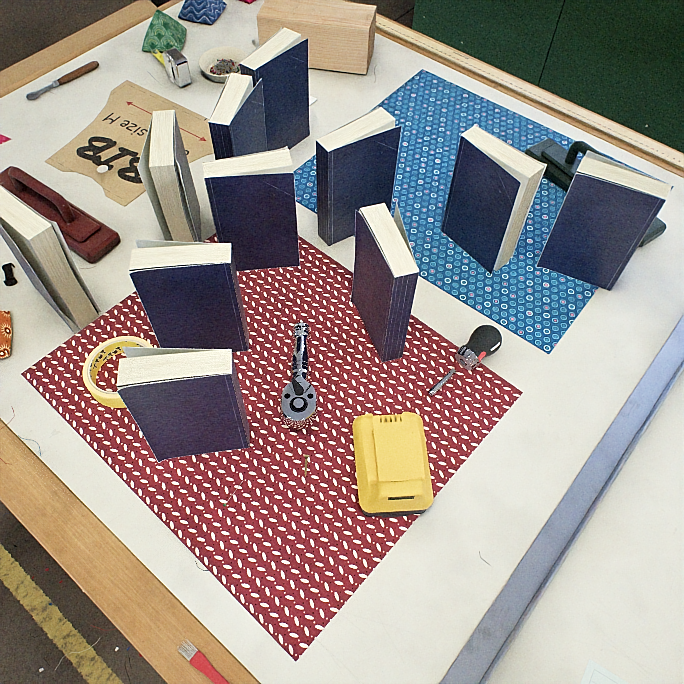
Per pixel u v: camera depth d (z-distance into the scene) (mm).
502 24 2281
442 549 692
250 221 826
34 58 1237
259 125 916
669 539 701
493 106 1123
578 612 658
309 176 1018
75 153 1043
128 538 696
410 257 691
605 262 858
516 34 2271
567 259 884
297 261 903
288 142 1040
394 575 677
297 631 644
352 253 929
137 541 694
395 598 664
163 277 691
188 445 726
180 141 848
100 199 986
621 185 759
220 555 685
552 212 979
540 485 734
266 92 927
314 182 1011
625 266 847
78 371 812
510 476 740
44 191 892
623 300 886
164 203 819
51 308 868
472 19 2347
